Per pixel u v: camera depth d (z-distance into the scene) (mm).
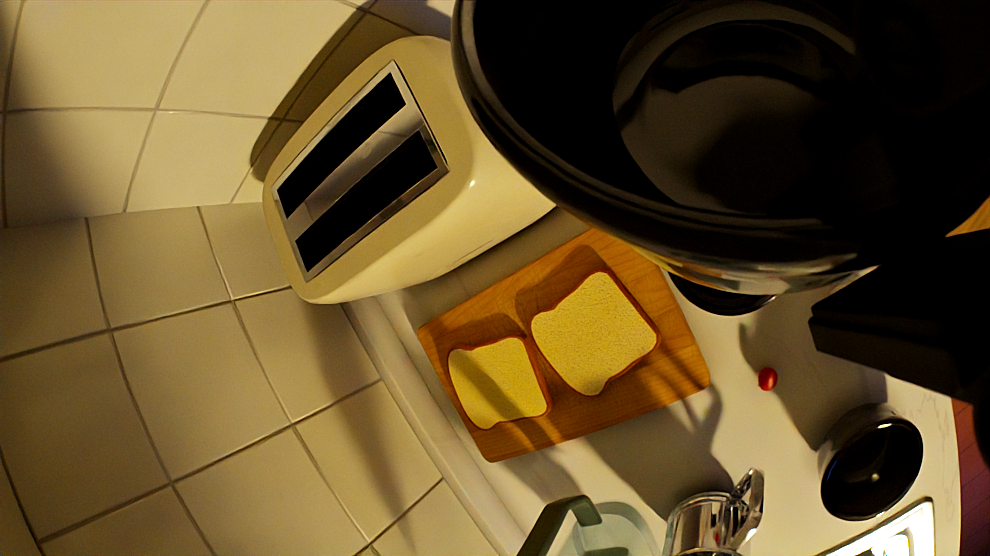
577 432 456
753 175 98
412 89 284
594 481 477
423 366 565
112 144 263
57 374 221
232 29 261
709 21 110
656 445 436
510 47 88
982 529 620
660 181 111
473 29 76
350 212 373
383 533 406
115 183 302
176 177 366
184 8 211
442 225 302
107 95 220
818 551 346
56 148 211
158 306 340
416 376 562
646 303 401
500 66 82
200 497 282
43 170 213
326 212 344
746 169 100
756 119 100
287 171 358
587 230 418
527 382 460
